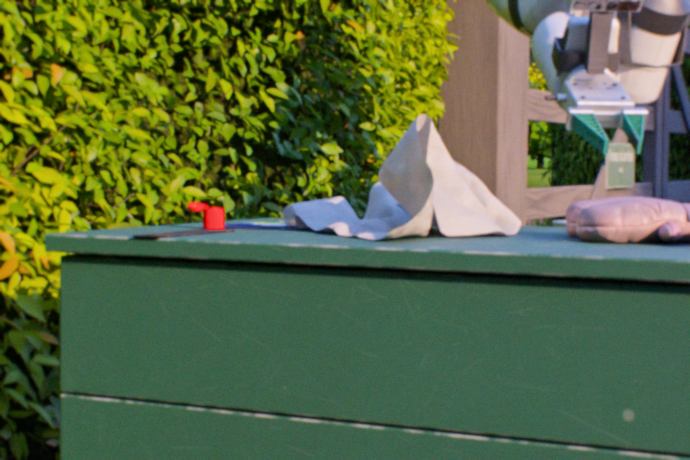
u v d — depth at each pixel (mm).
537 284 1273
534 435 1280
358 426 1359
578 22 1767
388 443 1345
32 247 1862
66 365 1509
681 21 1838
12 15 1879
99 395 1507
